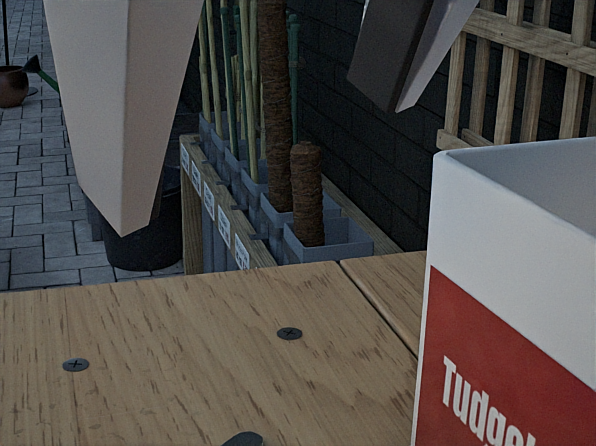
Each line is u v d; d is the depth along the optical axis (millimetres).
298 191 1265
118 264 2527
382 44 128
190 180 1946
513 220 171
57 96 4751
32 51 6227
